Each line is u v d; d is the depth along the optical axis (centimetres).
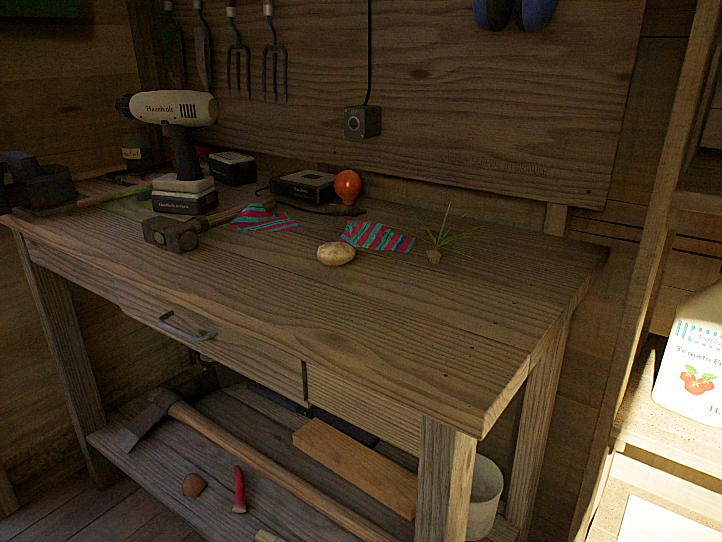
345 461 124.8
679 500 99.8
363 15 98.0
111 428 140.8
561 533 120.2
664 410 69.4
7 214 104.2
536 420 99.6
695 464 62.1
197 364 168.4
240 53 120.4
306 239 90.2
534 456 102.9
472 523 106.0
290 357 68.3
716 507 95.9
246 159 121.2
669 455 63.7
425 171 102.0
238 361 76.5
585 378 102.6
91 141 136.7
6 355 132.4
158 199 102.0
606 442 68.8
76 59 128.4
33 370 139.1
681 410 67.9
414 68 95.6
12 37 116.2
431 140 98.8
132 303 90.9
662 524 90.0
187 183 99.4
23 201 102.0
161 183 100.9
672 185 53.6
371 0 95.9
